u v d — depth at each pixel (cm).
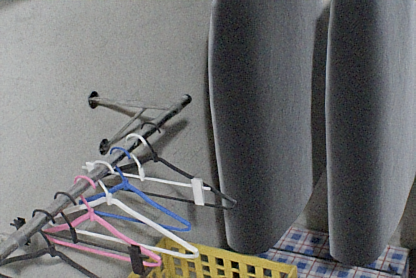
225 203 167.9
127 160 178.4
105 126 167.3
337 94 138.4
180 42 197.4
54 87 147.9
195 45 206.3
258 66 150.7
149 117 186.2
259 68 151.0
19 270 144.2
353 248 154.5
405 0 149.0
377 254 157.8
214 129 158.5
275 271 180.1
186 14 198.8
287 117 167.4
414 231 222.8
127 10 170.4
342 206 150.7
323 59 192.7
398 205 168.0
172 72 195.1
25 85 139.4
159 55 187.3
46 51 144.1
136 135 134.5
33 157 144.2
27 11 137.4
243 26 145.2
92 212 123.9
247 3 145.2
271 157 162.3
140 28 176.9
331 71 137.7
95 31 159.2
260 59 151.0
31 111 141.9
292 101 169.4
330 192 152.5
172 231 206.3
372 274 208.0
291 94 168.2
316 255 221.0
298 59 170.2
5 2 131.5
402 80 154.2
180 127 203.4
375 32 133.5
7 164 137.1
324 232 242.4
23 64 138.1
